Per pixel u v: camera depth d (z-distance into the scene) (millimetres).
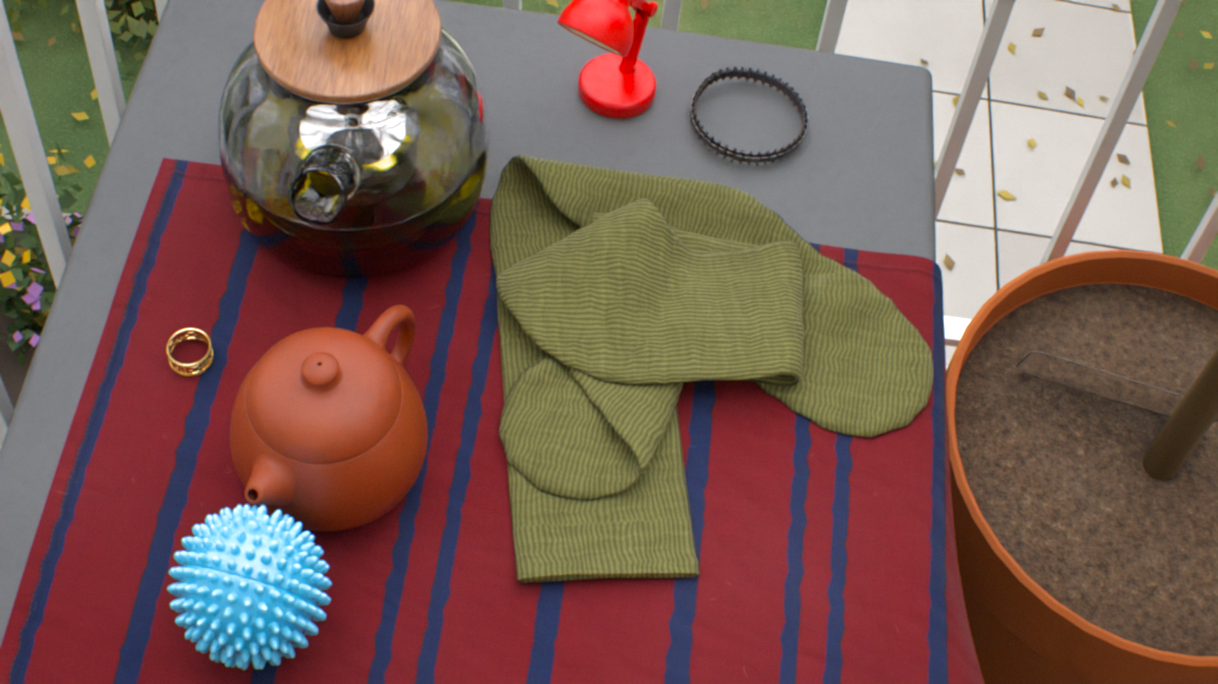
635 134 884
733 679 710
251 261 817
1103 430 1116
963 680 724
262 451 694
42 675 684
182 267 812
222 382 776
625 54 822
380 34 748
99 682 685
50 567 714
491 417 776
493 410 779
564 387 779
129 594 710
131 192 838
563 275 796
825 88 915
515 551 734
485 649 709
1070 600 1039
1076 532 1068
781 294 805
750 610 730
